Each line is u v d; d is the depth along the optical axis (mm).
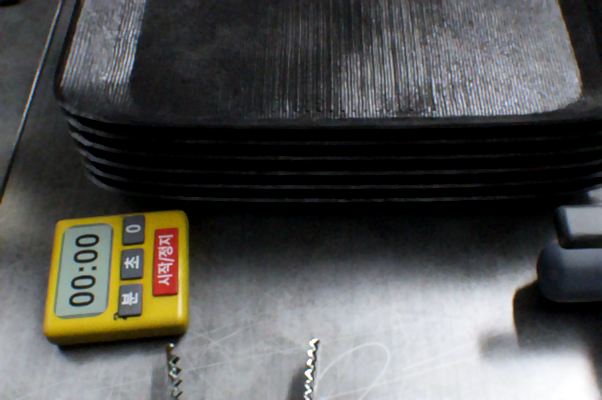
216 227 428
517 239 418
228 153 399
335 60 415
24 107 488
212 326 391
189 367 378
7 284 409
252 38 427
